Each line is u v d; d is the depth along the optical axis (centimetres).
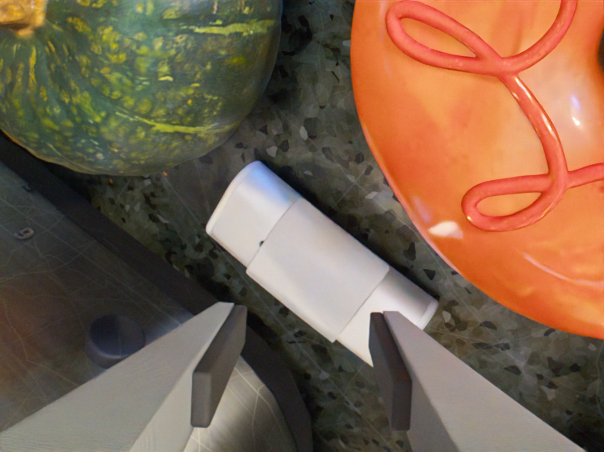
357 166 13.7
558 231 8.9
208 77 10.1
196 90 10.0
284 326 14.7
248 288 14.7
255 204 12.9
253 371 13.0
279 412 13.0
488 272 9.4
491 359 13.7
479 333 13.6
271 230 12.7
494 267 9.3
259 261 12.9
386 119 9.5
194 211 14.8
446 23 8.9
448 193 9.4
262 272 12.9
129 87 9.3
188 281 14.1
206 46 9.9
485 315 13.6
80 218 13.8
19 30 9.1
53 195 14.0
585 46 9.3
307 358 14.7
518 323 13.4
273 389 13.1
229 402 11.9
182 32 9.5
